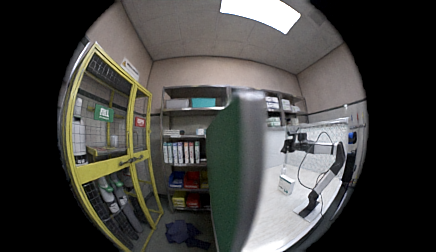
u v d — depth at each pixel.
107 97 0.651
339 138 0.326
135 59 1.040
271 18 0.647
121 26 0.365
